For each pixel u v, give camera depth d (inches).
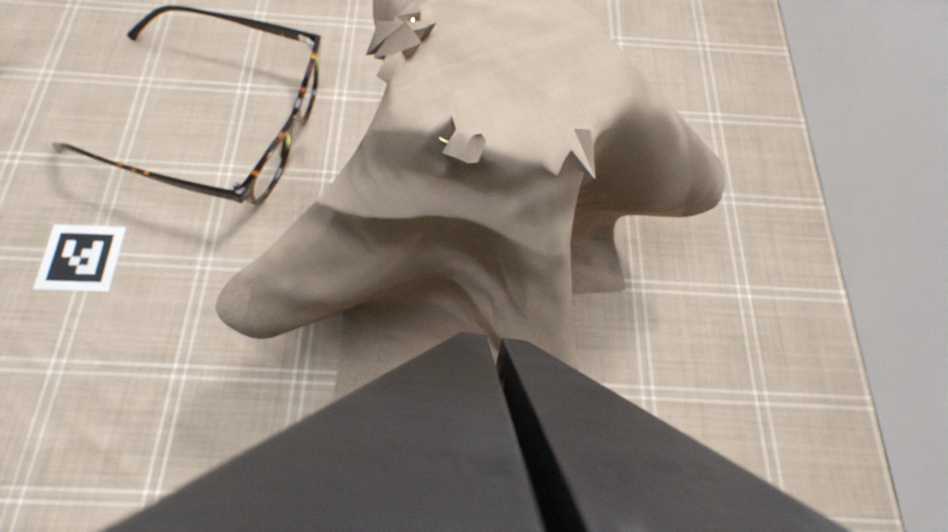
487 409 2.54
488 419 2.39
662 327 15.22
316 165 16.57
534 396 2.88
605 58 8.76
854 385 14.88
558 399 2.89
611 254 15.87
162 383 14.00
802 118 18.14
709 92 18.35
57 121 16.68
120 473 13.18
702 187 12.13
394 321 14.13
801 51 18.52
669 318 15.33
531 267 9.42
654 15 19.50
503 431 2.27
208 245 15.44
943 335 12.80
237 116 17.07
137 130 16.71
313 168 16.53
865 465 14.12
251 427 13.71
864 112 15.57
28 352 14.12
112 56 17.67
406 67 8.49
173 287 14.94
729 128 17.84
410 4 9.87
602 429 2.48
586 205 13.38
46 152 16.27
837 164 16.52
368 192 8.93
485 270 10.27
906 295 13.85
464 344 4.08
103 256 15.16
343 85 17.71
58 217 15.53
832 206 16.63
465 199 8.71
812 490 13.83
